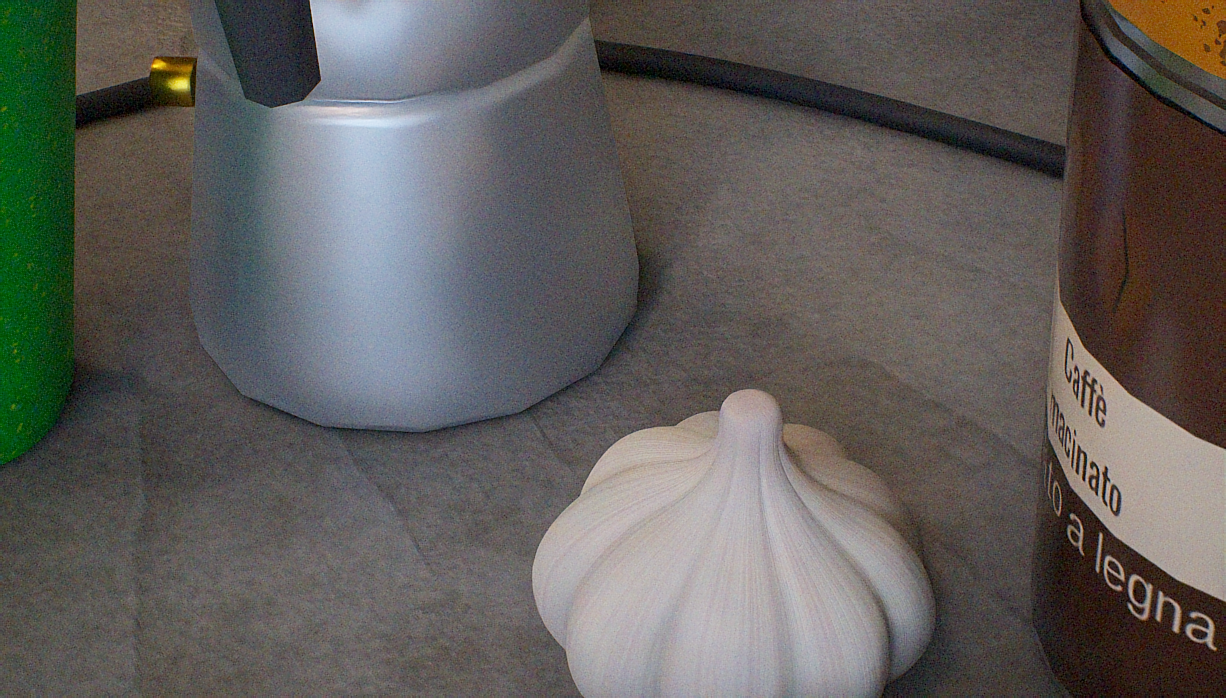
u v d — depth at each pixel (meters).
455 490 0.405
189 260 0.468
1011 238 0.465
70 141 0.397
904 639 0.343
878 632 0.334
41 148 0.384
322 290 0.405
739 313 0.446
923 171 0.487
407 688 0.364
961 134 0.490
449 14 0.383
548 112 0.403
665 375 0.430
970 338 0.437
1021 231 0.467
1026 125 0.501
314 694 0.364
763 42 0.536
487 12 0.385
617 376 0.431
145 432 0.421
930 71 0.522
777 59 0.529
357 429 0.420
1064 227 0.329
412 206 0.396
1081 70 0.311
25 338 0.401
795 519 0.334
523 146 0.401
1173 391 0.306
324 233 0.400
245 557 0.391
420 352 0.407
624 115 0.510
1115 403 0.318
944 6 0.548
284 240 0.404
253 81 0.343
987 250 0.461
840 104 0.503
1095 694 0.343
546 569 0.350
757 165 0.491
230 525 0.398
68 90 0.390
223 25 0.337
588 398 0.425
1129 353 0.311
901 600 0.340
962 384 0.425
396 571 0.387
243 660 0.370
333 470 0.410
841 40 0.535
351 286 0.403
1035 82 0.517
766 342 0.438
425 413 0.414
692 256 0.463
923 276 0.454
